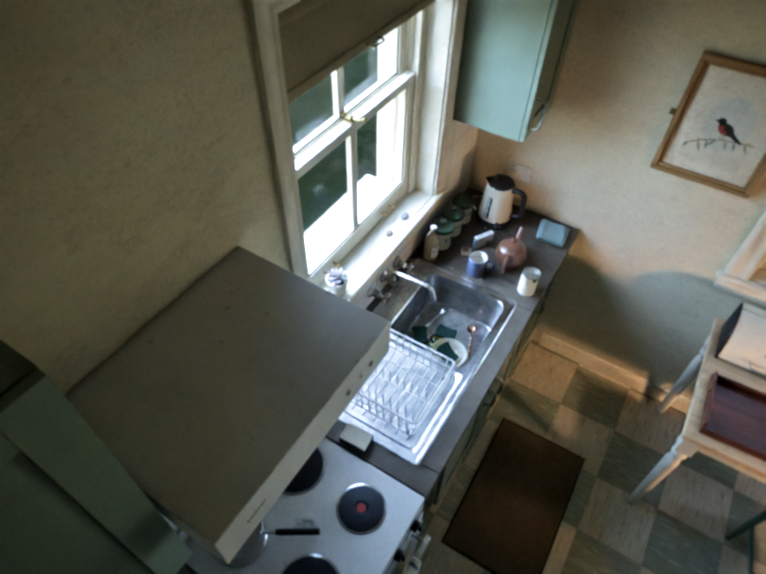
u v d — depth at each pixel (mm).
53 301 956
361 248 2188
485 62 1994
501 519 2594
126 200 1000
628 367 3025
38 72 776
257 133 1235
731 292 2383
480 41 1953
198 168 1123
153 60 927
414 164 2328
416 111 2125
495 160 2618
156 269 1139
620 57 2028
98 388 1073
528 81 1953
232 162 1204
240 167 1234
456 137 2347
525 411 2985
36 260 895
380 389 2015
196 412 1042
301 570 1599
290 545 1651
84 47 817
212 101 1080
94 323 1056
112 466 786
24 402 607
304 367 1113
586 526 2589
